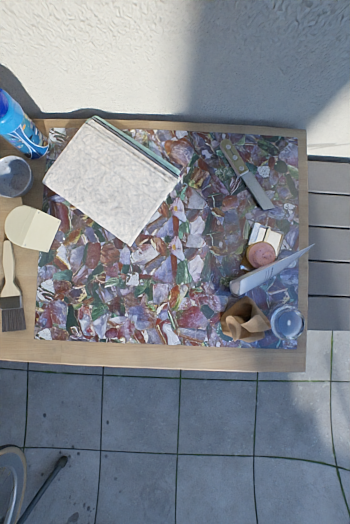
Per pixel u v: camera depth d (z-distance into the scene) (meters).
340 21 0.450
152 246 0.637
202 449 1.363
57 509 1.347
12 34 0.480
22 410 1.372
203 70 0.519
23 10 0.446
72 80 0.557
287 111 0.632
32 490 1.352
